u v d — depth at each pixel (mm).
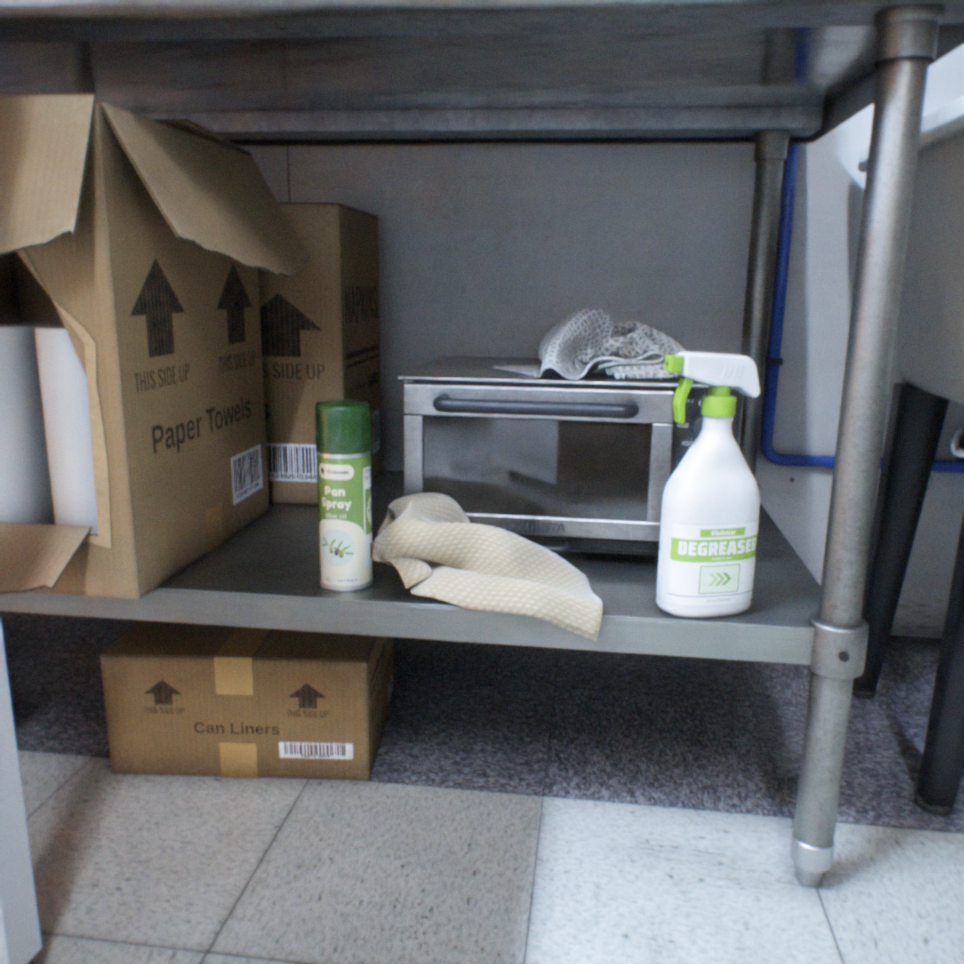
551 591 879
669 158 1456
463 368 1108
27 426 917
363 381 1364
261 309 1231
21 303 1232
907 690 1376
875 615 1315
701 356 826
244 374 1148
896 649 1531
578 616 878
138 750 1103
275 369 1250
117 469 872
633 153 1461
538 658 1473
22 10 761
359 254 1311
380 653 1175
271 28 809
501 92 1211
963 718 1020
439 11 727
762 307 1364
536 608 876
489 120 1333
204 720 1090
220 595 932
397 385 1607
